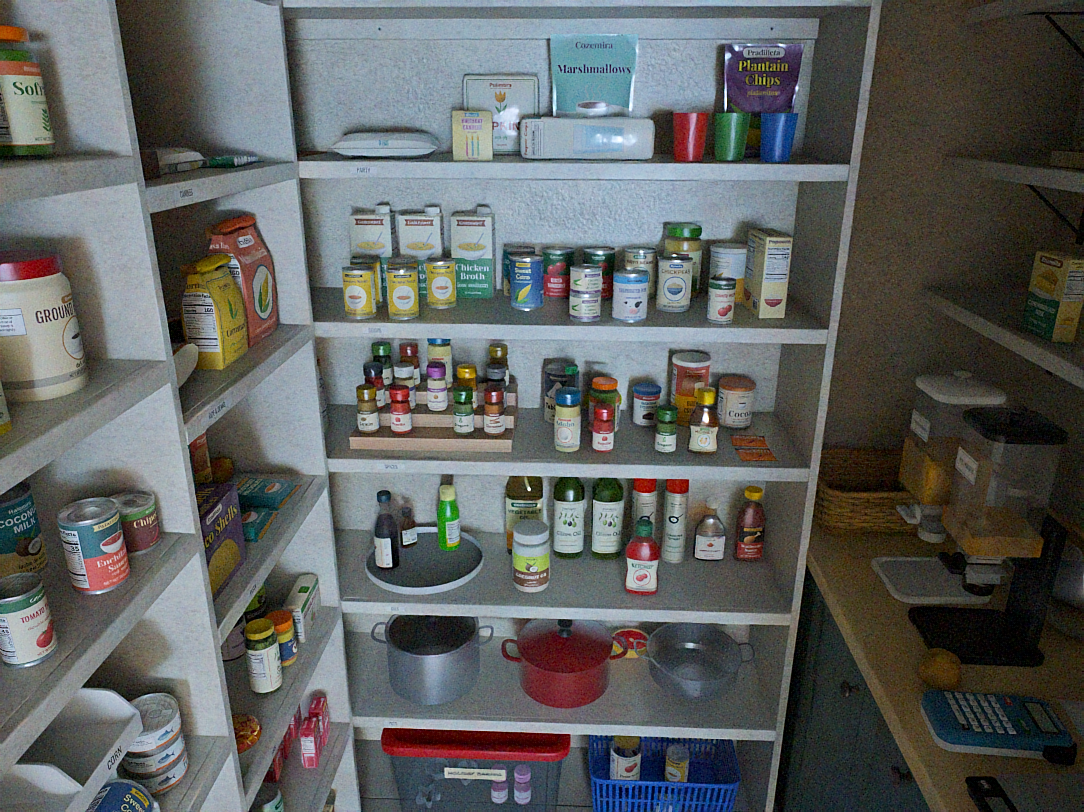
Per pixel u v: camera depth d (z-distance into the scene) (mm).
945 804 1133
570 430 1781
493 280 1871
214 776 1232
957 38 1740
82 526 976
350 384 2081
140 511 1083
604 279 1850
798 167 1515
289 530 1541
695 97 1805
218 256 1375
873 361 1998
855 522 1830
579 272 1640
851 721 1577
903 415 2044
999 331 1563
